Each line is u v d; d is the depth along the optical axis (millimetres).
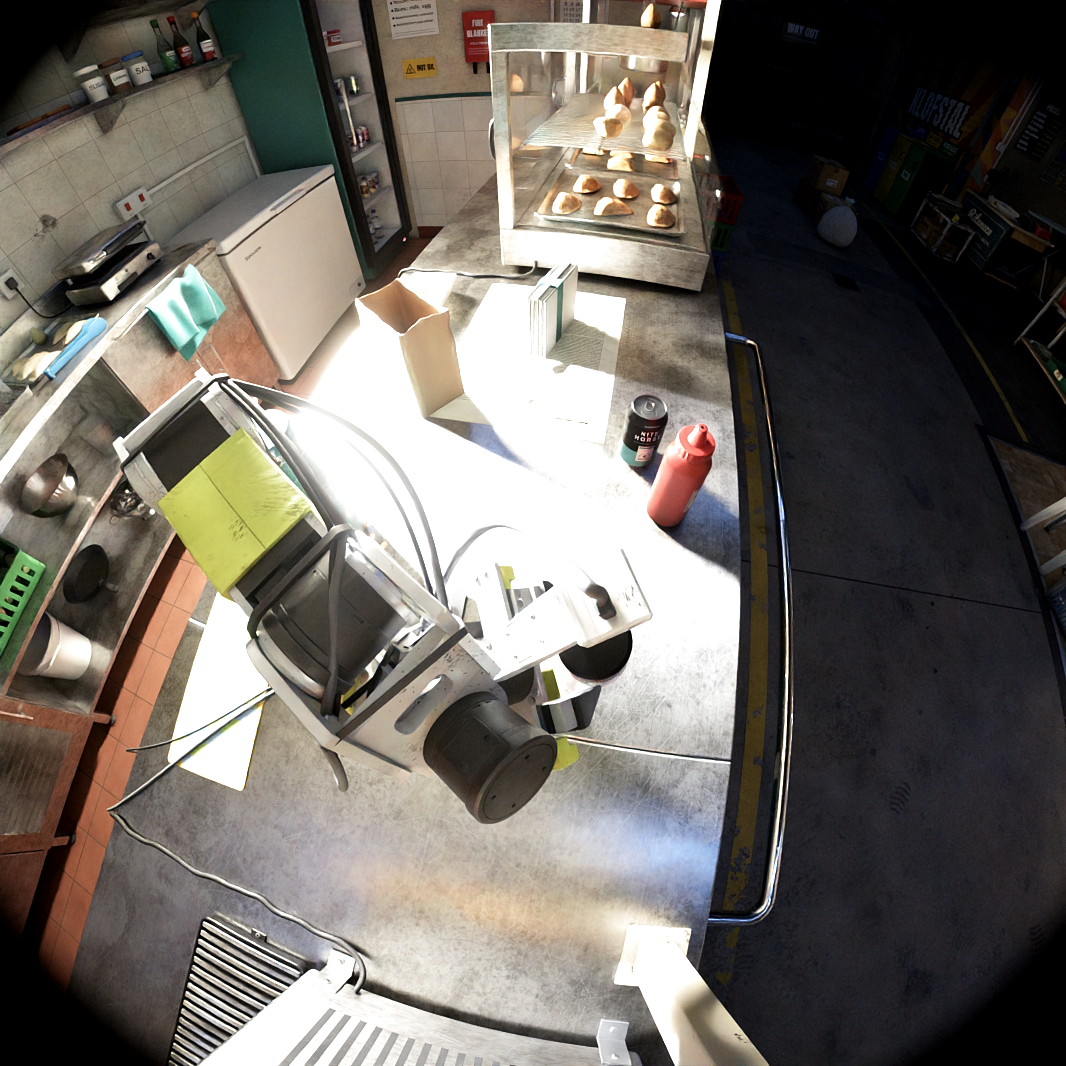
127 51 910
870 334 2372
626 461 632
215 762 415
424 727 199
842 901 923
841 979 788
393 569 190
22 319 969
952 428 1954
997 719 1156
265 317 1718
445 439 667
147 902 314
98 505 1102
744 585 1505
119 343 1040
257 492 202
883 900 901
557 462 643
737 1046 157
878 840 1009
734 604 529
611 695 476
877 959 801
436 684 210
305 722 156
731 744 441
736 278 2611
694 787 419
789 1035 717
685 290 896
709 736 447
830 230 2983
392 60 1786
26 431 777
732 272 2653
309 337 2078
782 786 451
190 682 463
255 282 1589
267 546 192
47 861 865
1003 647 1303
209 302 1290
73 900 816
